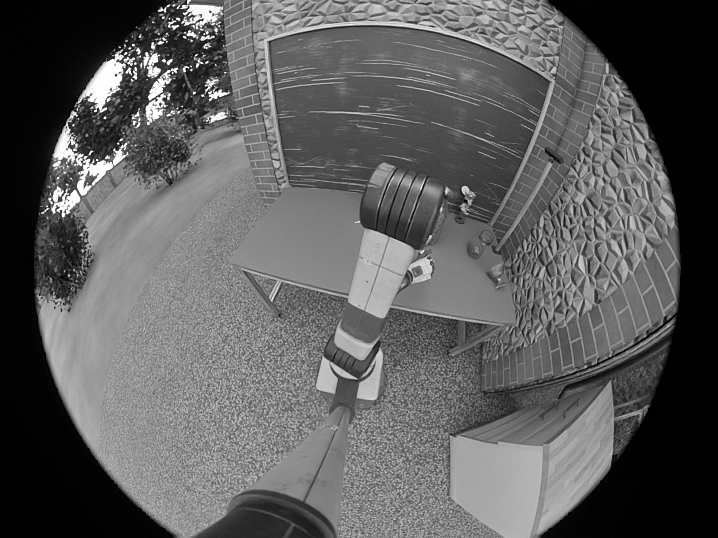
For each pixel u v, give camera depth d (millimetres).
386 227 235
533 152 716
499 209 1014
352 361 410
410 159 980
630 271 198
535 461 244
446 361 1310
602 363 263
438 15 312
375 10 358
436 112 721
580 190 487
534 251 921
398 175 210
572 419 269
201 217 2358
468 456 658
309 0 301
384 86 678
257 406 1056
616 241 280
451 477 704
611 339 245
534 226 929
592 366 315
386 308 308
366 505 621
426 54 485
